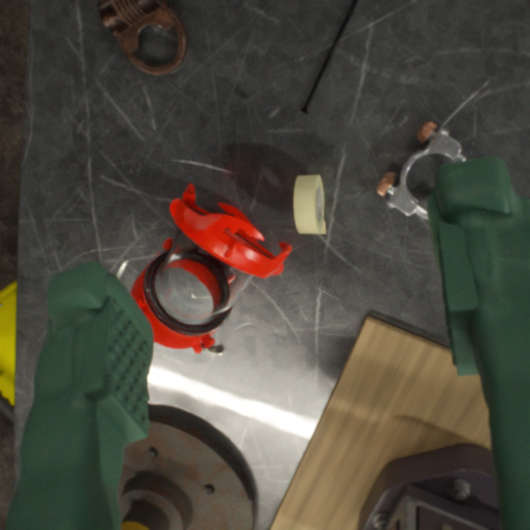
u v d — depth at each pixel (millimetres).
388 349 578
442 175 120
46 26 562
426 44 483
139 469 705
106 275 142
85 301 133
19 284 684
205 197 583
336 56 505
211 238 471
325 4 492
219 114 550
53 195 628
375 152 525
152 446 688
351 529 672
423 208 514
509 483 78
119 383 125
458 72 484
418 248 546
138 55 549
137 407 130
